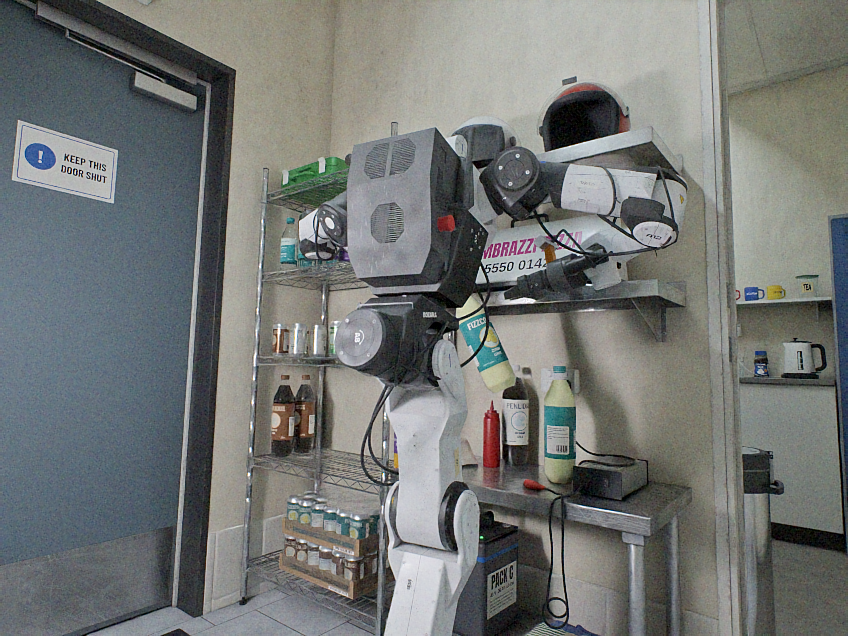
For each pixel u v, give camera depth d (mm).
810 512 2833
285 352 2121
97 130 1882
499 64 1983
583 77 1766
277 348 2110
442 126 2128
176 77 2093
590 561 1603
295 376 2329
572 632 1537
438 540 1094
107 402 1866
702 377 1461
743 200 3554
